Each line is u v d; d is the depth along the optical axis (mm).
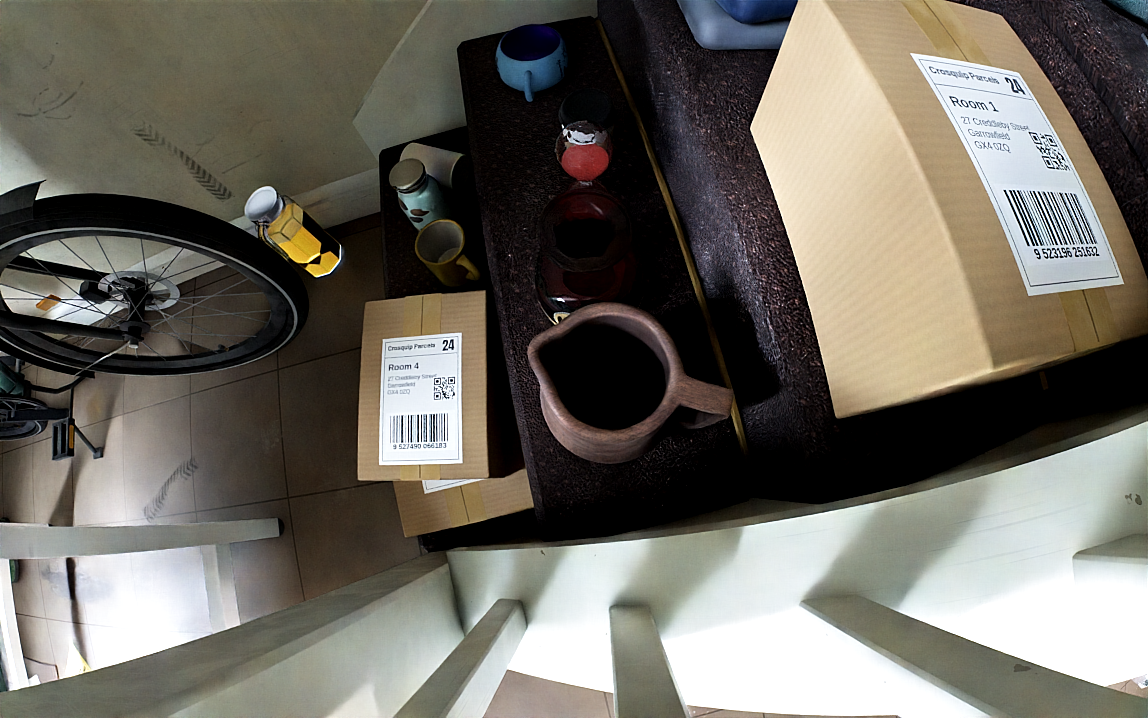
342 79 690
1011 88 187
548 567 386
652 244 556
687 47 384
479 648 283
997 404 288
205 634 831
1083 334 150
